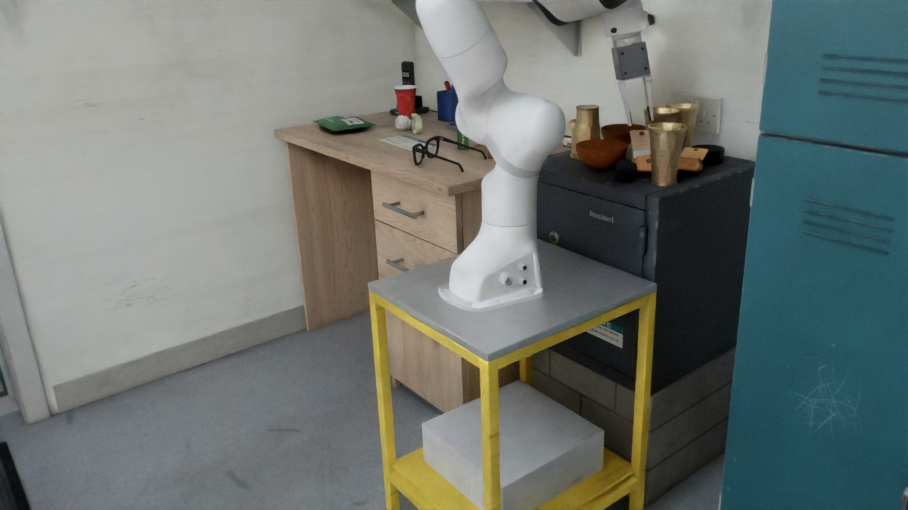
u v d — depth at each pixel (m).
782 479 1.366
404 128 2.335
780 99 1.197
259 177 2.452
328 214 2.605
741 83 1.731
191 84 2.238
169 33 2.163
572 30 2.067
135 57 2.120
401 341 2.142
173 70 2.195
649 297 1.498
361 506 1.791
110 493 1.866
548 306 1.418
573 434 1.612
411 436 2.054
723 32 1.736
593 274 1.557
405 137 2.244
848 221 1.154
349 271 2.721
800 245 1.229
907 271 1.105
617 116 2.046
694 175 1.638
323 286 2.665
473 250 1.455
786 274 1.262
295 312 2.658
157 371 2.383
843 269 1.181
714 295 1.724
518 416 1.684
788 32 1.161
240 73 2.325
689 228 1.587
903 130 1.063
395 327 2.150
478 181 1.783
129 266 2.253
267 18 2.337
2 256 2.015
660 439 1.718
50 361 2.175
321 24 2.459
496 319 1.372
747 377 1.373
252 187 2.444
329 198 2.592
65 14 1.984
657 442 1.713
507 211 1.419
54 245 2.105
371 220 2.728
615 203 1.584
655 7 1.867
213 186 2.359
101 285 2.214
